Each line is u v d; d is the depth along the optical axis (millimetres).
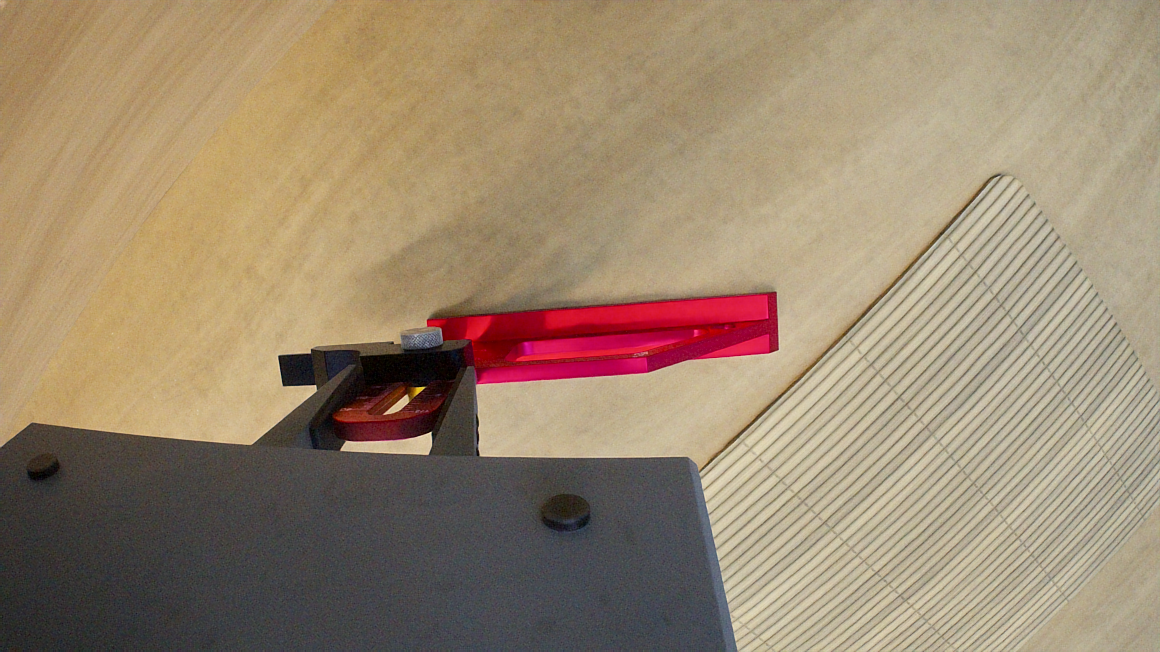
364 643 61
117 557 68
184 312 227
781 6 202
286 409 229
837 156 208
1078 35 196
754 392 220
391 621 64
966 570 223
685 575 72
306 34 210
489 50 209
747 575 226
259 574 69
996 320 210
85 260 204
